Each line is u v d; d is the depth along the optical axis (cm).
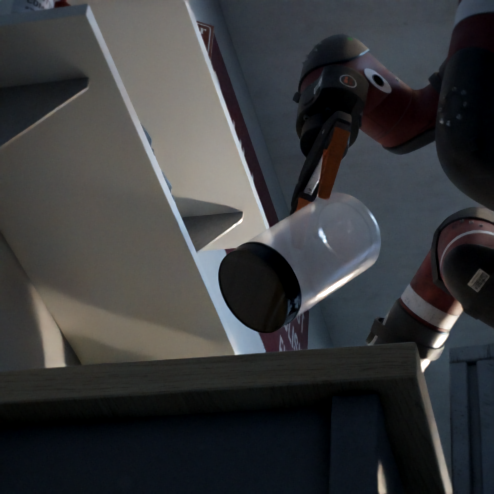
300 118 172.7
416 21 331.9
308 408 118.0
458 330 439.5
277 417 118.2
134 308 201.4
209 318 202.3
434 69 344.8
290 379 115.7
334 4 329.0
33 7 163.8
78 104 166.1
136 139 170.7
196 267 192.0
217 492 115.2
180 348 209.5
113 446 120.2
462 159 140.2
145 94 214.2
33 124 159.6
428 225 396.4
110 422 121.8
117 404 119.9
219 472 116.3
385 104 180.8
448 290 190.8
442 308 201.5
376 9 329.5
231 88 334.7
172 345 208.9
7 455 122.2
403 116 181.7
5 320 187.4
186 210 237.4
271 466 115.5
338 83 169.3
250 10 332.3
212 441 118.3
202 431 119.1
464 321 435.2
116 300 199.9
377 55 342.0
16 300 191.8
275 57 344.8
